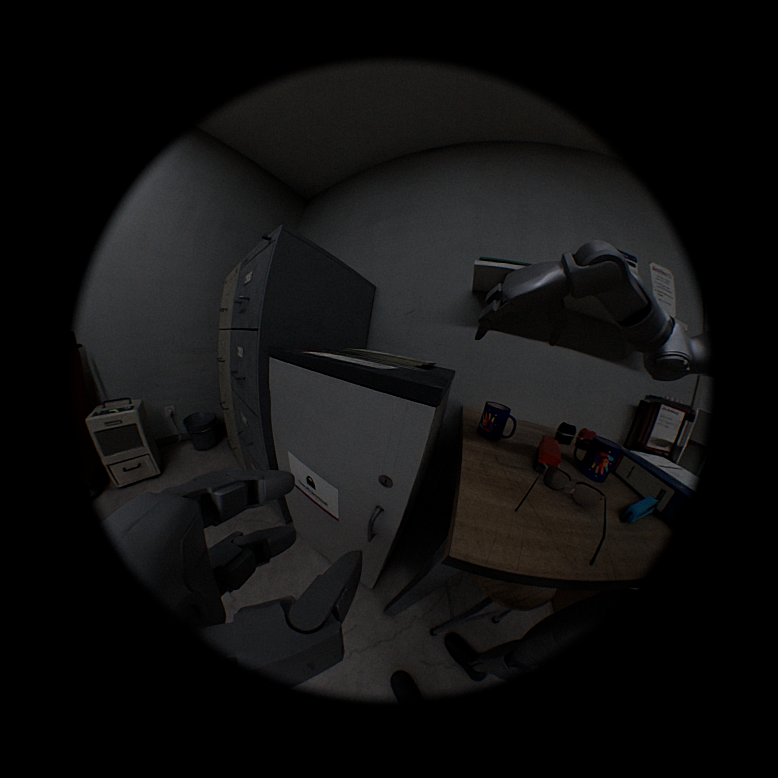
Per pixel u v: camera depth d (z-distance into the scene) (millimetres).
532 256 508
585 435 339
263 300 378
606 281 70
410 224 748
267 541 74
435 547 598
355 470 281
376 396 240
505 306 171
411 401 216
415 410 215
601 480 180
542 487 210
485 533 140
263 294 377
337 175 862
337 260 576
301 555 454
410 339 845
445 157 541
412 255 776
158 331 511
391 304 869
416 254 765
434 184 629
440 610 290
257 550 71
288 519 591
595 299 310
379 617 265
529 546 109
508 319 618
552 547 97
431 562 184
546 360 557
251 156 445
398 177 712
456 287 705
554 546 97
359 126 406
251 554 57
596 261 70
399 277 828
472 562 106
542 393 578
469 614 180
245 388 503
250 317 432
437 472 851
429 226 704
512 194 458
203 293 744
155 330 489
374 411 245
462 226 628
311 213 1127
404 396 218
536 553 97
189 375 786
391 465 243
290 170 716
